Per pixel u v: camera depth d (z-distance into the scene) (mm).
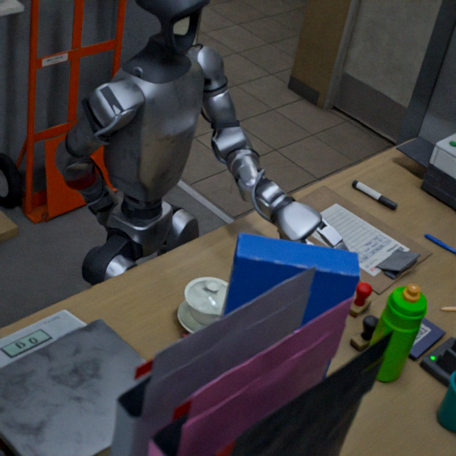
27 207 3048
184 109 1735
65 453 1270
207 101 1845
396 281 1826
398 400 1555
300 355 1022
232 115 1865
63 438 1291
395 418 1519
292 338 979
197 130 3724
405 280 1837
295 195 2022
